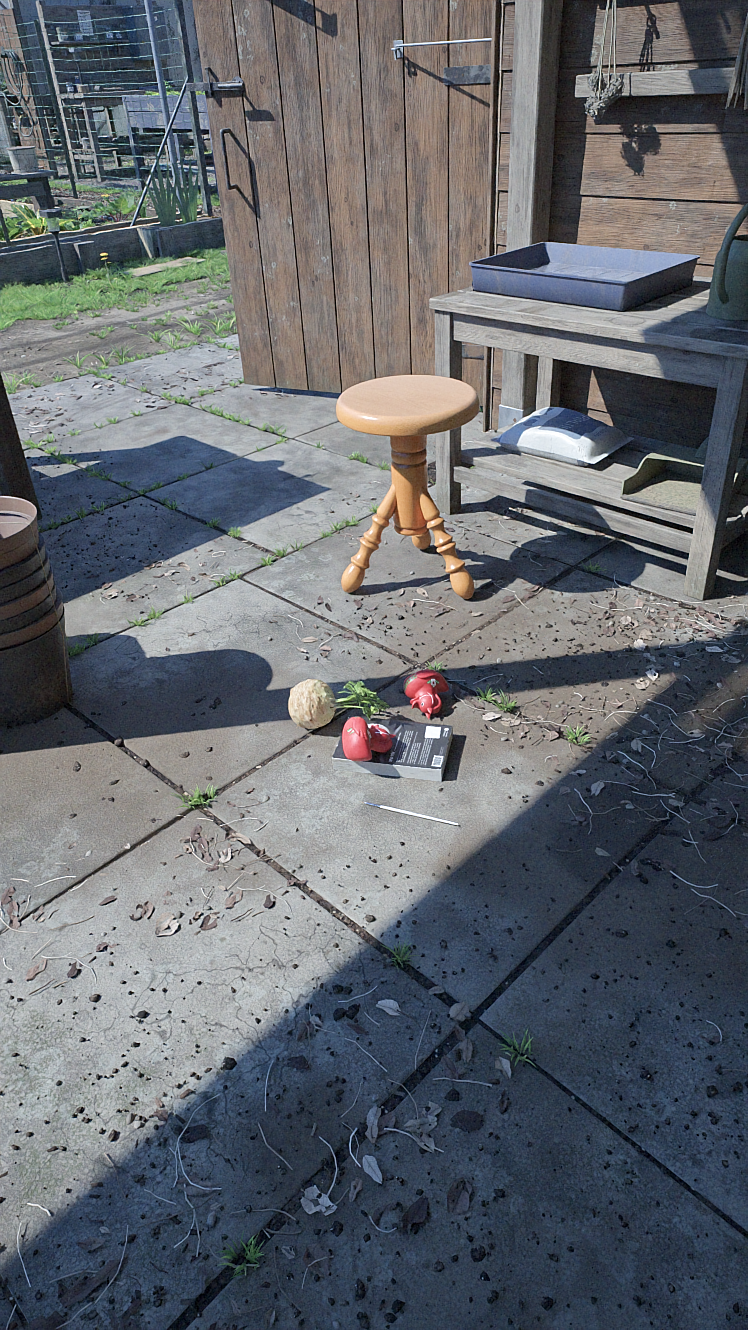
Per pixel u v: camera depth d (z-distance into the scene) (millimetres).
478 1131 1069
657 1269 946
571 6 2234
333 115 2872
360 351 3252
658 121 2198
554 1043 1158
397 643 1964
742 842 1428
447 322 2213
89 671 1927
